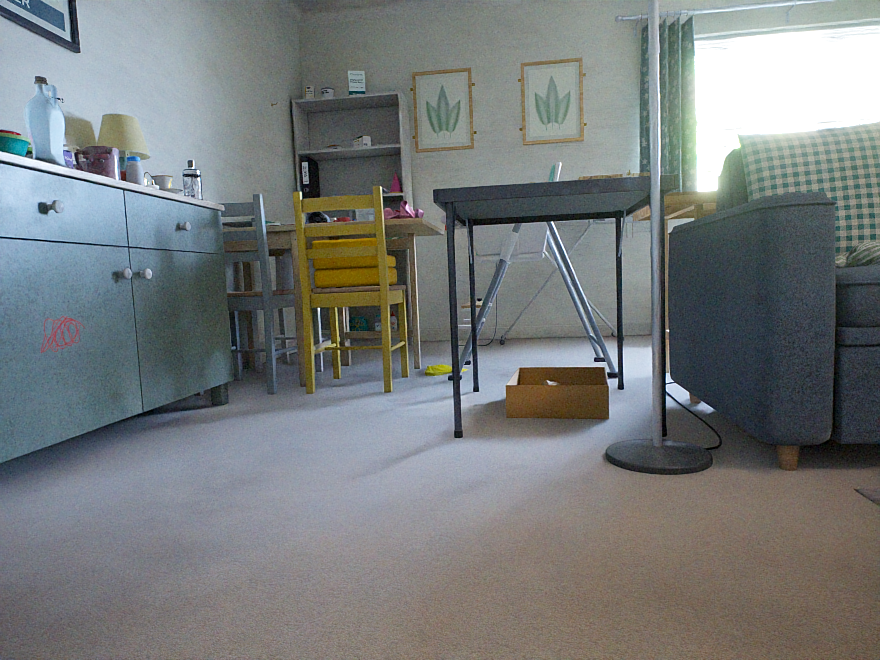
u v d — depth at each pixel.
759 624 0.787
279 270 3.617
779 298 1.288
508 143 4.470
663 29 4.126
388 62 4.527
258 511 1.261
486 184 4.520
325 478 1.458
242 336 3.521
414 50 4.494
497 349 3.945
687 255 1.870
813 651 0.728
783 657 0.719
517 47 4.397
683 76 4.211
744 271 1.396
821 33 4.255
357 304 2.580
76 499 1.383
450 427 1.910
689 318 1.862
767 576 0.908
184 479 1.496
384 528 1.146
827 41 4.179
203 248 2.269
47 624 0.860
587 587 0.899
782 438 1.318
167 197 2.030
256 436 1.900
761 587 0.878
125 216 1.829
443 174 4.554
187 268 2.156
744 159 1.890
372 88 4.561
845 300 1.294
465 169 4.529
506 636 0.785
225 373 2.408
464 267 4.600
